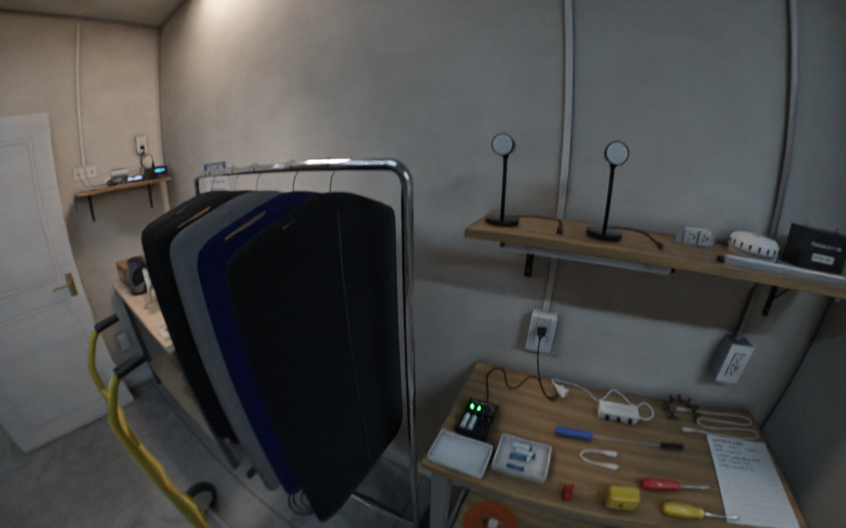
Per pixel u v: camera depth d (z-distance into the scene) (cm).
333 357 70.3
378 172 95.3
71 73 97.2
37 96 83.0
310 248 59.1
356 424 83.1
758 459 44.0
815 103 35.0
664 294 67.5
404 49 78.7
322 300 64.5
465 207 86.2
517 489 53.7
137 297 128.9
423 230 94.4
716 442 53.5
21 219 83.5
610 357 79.0
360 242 74.7
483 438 66.5
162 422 142.8
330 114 96.8
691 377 68.4
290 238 54.5
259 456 82.7
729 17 39.7
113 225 147.1
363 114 91.3
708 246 52.8
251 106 113.8
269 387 53.4
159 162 171.4
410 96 82.8
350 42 85.1
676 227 62.0
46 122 85.4
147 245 69.5
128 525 76.1
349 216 69.4
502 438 67.2
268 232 50.3
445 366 107.1
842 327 36.9
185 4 120.1
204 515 96.1
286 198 66.4
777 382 54.5
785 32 33.6
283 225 53.2
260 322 50.1
